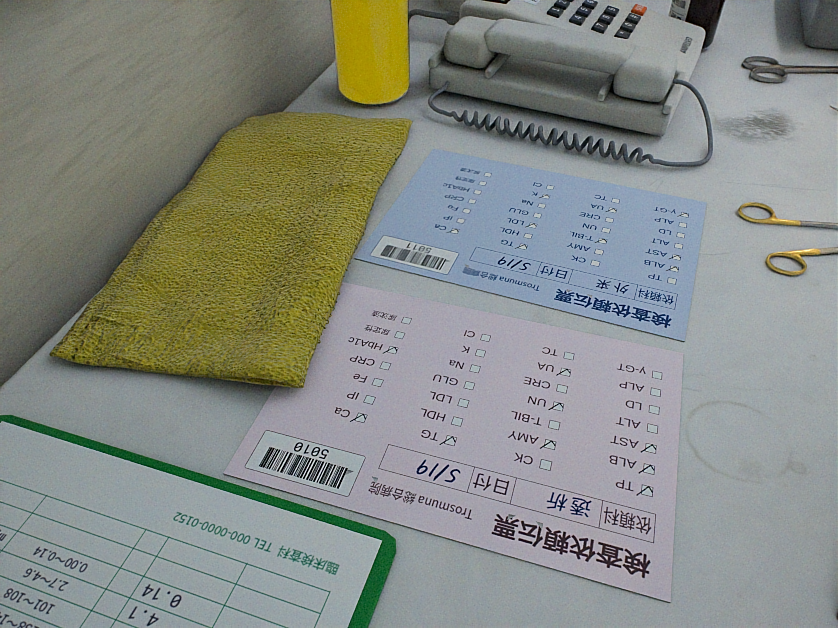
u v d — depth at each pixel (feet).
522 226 1.555
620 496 1.057
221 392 1.217
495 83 1.921
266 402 1.196
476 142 1.829
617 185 1.671
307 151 1.754
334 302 1.363
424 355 1.272
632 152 1.744
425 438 1.138
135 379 1.240
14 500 1.052
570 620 0.925
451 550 0.999
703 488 1.069
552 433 1.143
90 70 1.357
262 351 1.223
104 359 1.255
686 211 1.591
